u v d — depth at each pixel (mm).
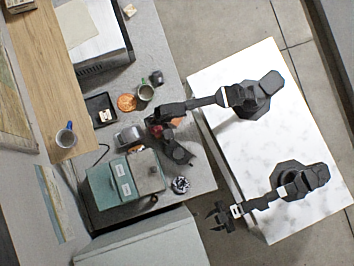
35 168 2463
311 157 3460
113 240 2586
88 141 2851
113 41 3107
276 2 4351
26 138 2420
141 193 3046
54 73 2871
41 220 2259
